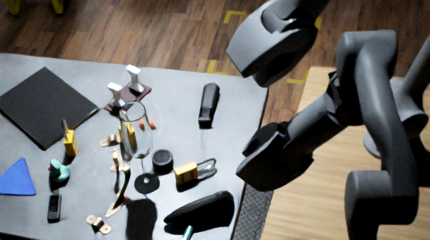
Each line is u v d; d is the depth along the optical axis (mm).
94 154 1267
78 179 1234
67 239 1151
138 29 2873
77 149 1282
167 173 1209
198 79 1351
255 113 1268
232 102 1296
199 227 1124
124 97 1338
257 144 976
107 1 3036
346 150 1206
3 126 1355
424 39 2560
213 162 1208
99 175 1232
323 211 1132
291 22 841
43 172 1258
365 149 1201
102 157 1259
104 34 2889
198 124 1273
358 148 1205
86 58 2806
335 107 809
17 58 1486
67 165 1260
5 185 1248
